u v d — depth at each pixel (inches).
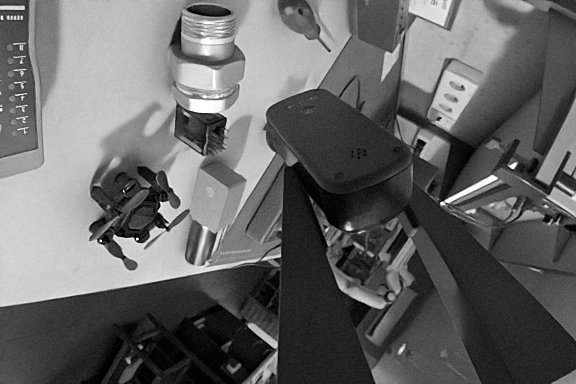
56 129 6.70
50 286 8.95
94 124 7.50
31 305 53.77
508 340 2.69
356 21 15.22
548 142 14.37
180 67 7.49
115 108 7.77
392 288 112.10
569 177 14.02
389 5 12.76
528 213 49.40
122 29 6.71
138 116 8.54
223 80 7.81
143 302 89.93
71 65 6.20
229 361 113.84
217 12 7.82
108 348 86.58
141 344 88.21
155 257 13.24
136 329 95.18
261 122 14.49
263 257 26.31
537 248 43.47
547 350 2.60
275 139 4.62
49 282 8.84
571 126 13.75
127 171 9.32
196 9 7.62
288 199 3.85
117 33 6.67
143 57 7.61
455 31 23.67
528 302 2.95
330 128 3.83
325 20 14.00
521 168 16.33
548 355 2.57
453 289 3.19
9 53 4.24
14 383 59.00
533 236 47.02
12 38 4.16
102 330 79.09
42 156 5.67
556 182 13.87
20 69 4.52
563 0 14.29
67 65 6.13
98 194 8.09
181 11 7.73
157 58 7.98
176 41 8.16
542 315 2.84
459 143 41.34
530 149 17.16
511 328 2.77
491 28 20.84
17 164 5.30
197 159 11.99
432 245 3.47
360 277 190.14
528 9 17.19
